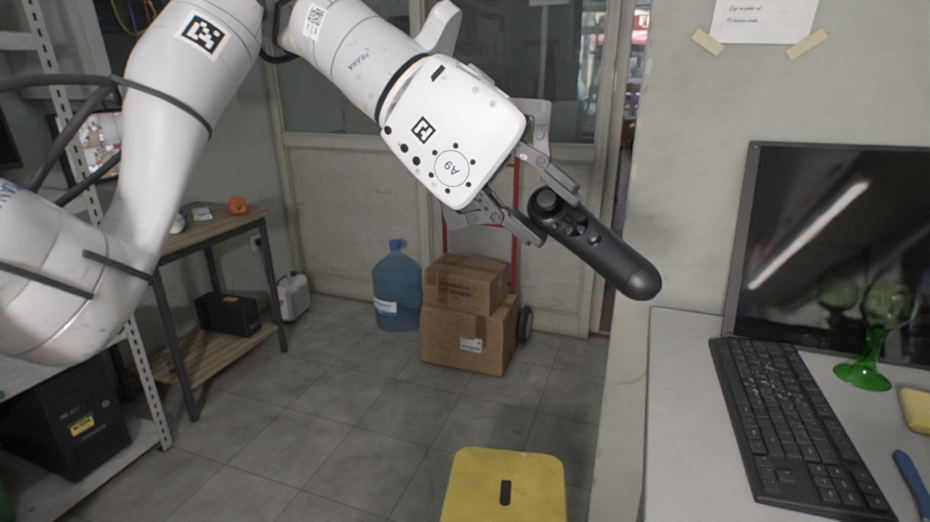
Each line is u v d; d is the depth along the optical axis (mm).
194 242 1803
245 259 2649
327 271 2993
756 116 849
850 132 811
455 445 1806
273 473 1690
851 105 797
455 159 398
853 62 777
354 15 391
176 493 1614
